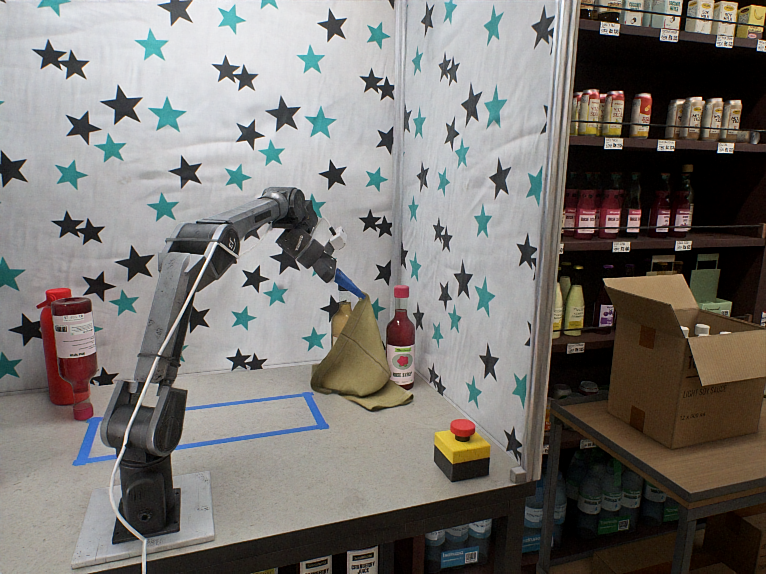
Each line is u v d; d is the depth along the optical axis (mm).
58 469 865
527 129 831
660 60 1816
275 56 1186
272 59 1185
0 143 1048
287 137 1230
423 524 813
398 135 1299
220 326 1265
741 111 1855
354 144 1286
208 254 777
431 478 859
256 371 1304
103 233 1141
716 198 1965
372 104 1281
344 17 1219
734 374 1288
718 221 1961
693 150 1688
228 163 1198
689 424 1346
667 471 1242
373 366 1155
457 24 1022
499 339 943
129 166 1132
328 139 1263
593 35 1512
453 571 1753
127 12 1075
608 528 1922
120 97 1101
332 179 1285
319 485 834
